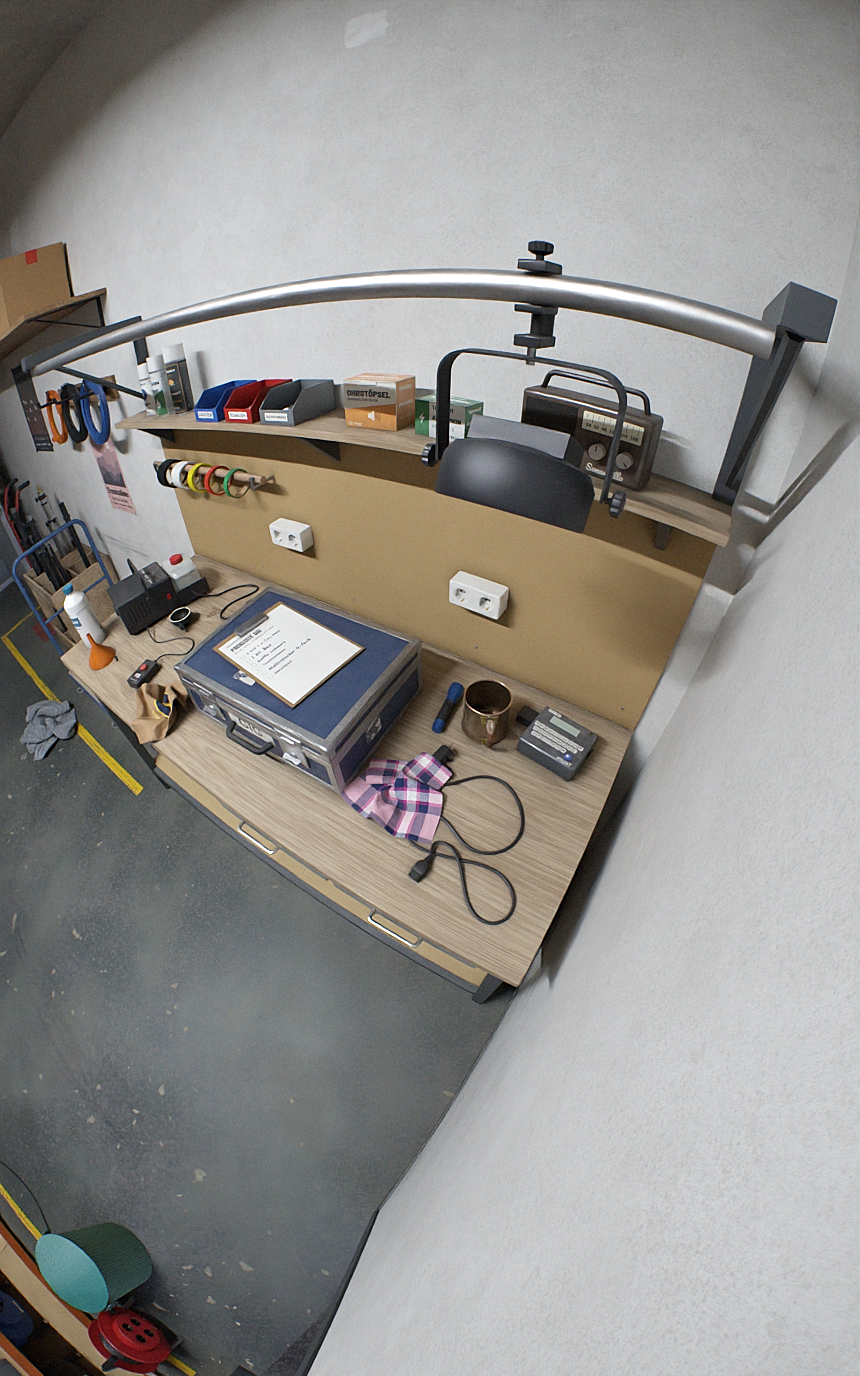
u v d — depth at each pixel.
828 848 0.192
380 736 1.104
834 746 0.229
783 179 0.253
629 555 0.854
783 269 0.367
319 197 0.547
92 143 0.398
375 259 0.633
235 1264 0.738
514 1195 0.287
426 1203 0.541
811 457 0.451
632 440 0.596
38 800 1.856
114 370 1.148
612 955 0.543
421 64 0.267
